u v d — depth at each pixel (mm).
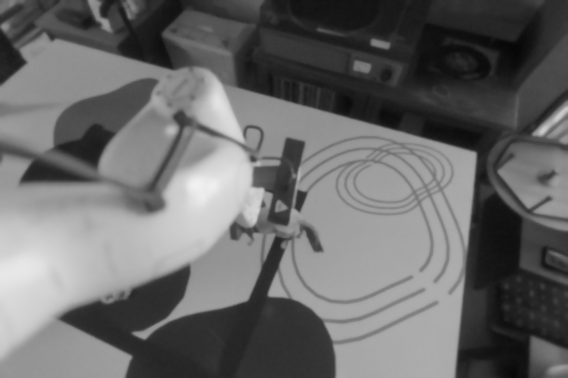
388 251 643
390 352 552
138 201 183
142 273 196
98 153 782
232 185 249
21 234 152
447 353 549
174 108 289
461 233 660
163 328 578
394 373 536
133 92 888
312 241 589
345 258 637
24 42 1322
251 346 561
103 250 175
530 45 863
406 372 536
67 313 594
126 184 170
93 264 174
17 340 153
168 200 193
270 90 1119
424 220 676
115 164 270
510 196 1027
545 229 1053
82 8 1264
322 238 660
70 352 561
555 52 1004
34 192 165
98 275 179
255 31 1283
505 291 1260
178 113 276
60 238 163
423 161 752
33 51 1507
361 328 572
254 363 547
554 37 747
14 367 551
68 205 167
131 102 868
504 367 1029
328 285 611
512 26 995
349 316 582
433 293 600
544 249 1012
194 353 557
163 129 287
